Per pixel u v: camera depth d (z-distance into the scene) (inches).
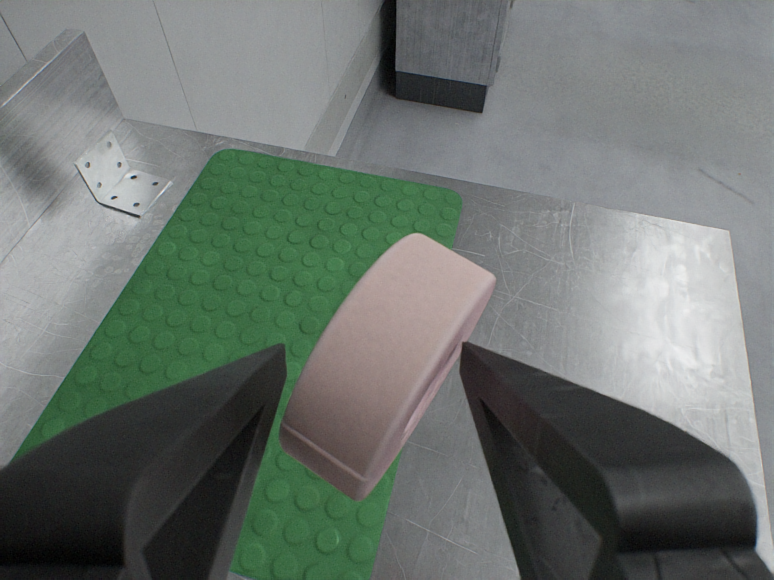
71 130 20.45
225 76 37.65
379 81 81.59
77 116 20.59
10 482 2.69
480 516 14.11
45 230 19.46
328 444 4.82
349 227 19.69
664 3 101.36
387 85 84.11
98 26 25.27
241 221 19.75
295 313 17.50
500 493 4.59
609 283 18.59
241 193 20.57
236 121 40.62
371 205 20.34
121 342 16.75
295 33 47.78
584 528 4.14
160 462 2.94
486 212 20.40
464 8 68.86
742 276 63.83
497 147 76.24
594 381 16.43
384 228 19.69
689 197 71.32
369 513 14.00
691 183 72.88
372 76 77.35
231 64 38.10
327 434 4.77
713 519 2.74
